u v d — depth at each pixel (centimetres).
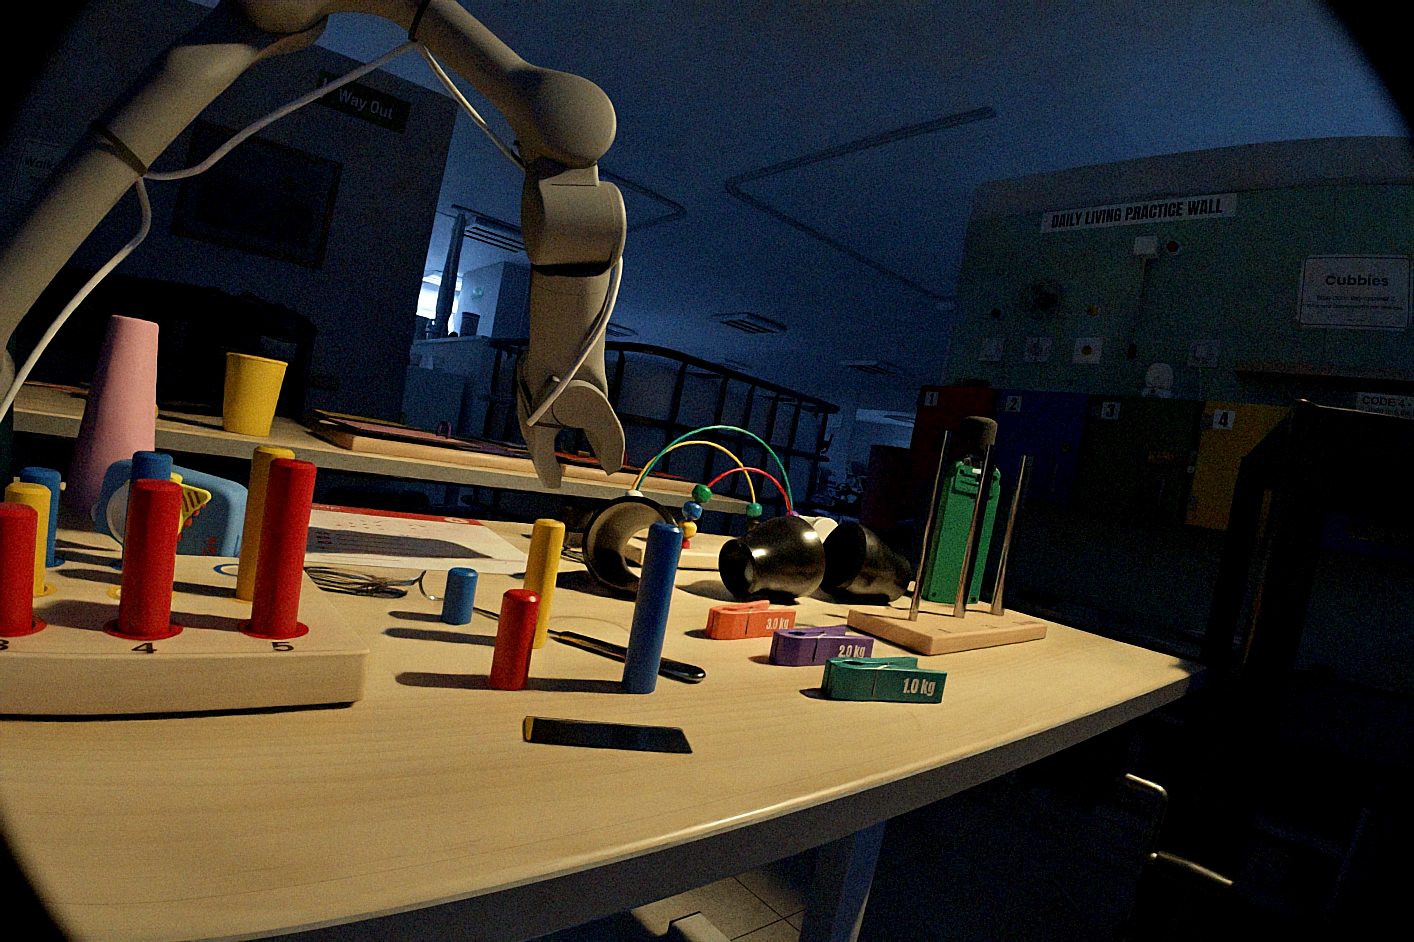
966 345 248.2
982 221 248.1
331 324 243.1
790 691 42.6
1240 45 187.9
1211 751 171.7
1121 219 208.7
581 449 228.9
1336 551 145.0
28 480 28.8
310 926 16.3
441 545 68.2
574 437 231.8
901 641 59.9
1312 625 158.9
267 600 28.3
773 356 999.1
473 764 26.5
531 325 57.3
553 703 34.2
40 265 37.0
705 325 852.8
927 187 352.9
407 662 35.8
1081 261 218.1
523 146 51.8
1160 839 126.2
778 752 33.1
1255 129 229.8
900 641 59.9
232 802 20.3
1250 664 70.6
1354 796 62.8
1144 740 167.7
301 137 226.4
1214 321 185.4
